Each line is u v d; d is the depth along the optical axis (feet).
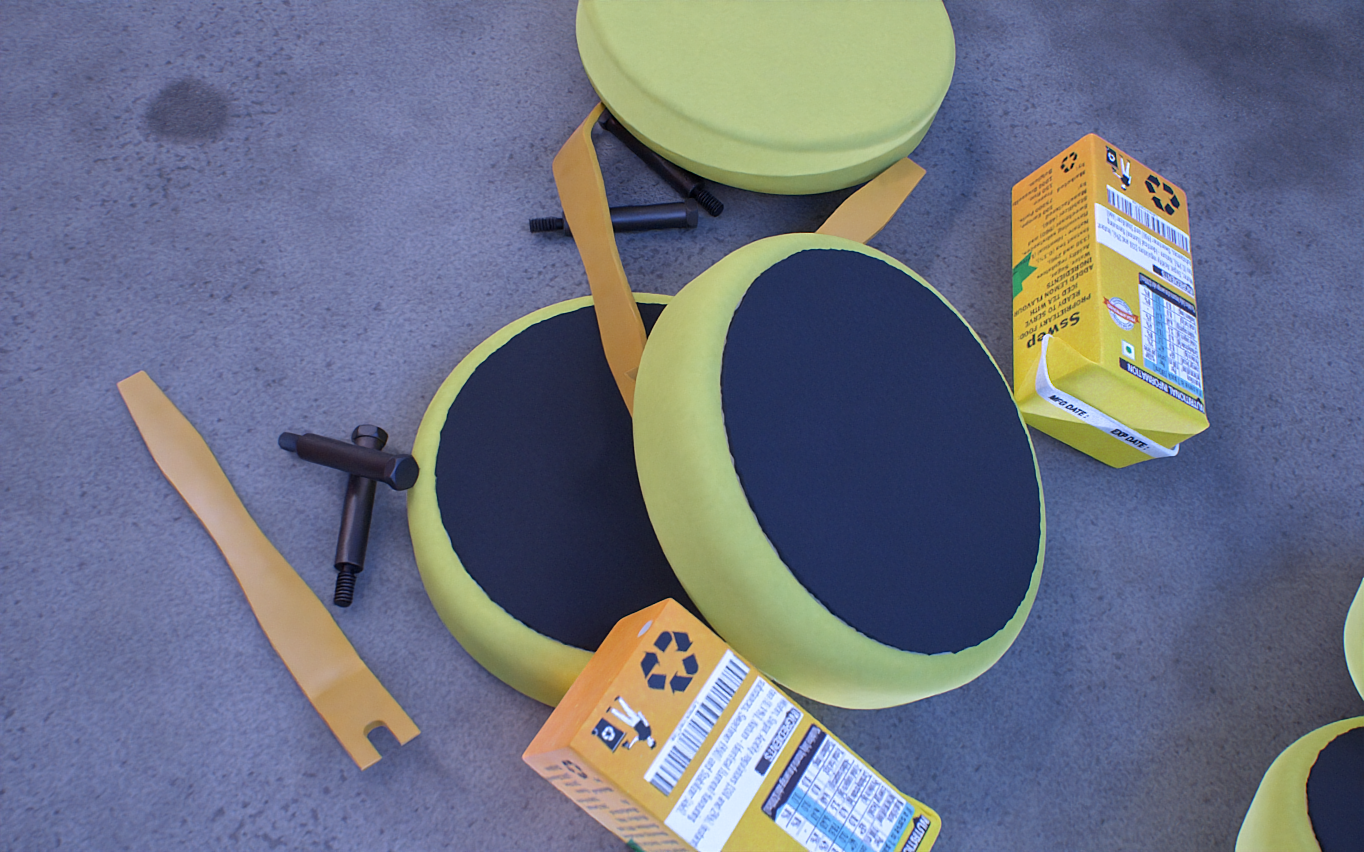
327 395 1.667
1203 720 1.539
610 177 1.859
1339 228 1.901
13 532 1.554
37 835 1.396
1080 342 1.564
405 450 1.637
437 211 1.812
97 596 1.524
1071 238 1.645
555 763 1.272
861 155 1.758
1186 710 1.544
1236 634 1.593
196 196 1.798
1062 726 1.525
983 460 1.504
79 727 1.452
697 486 1.292
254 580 1.532
